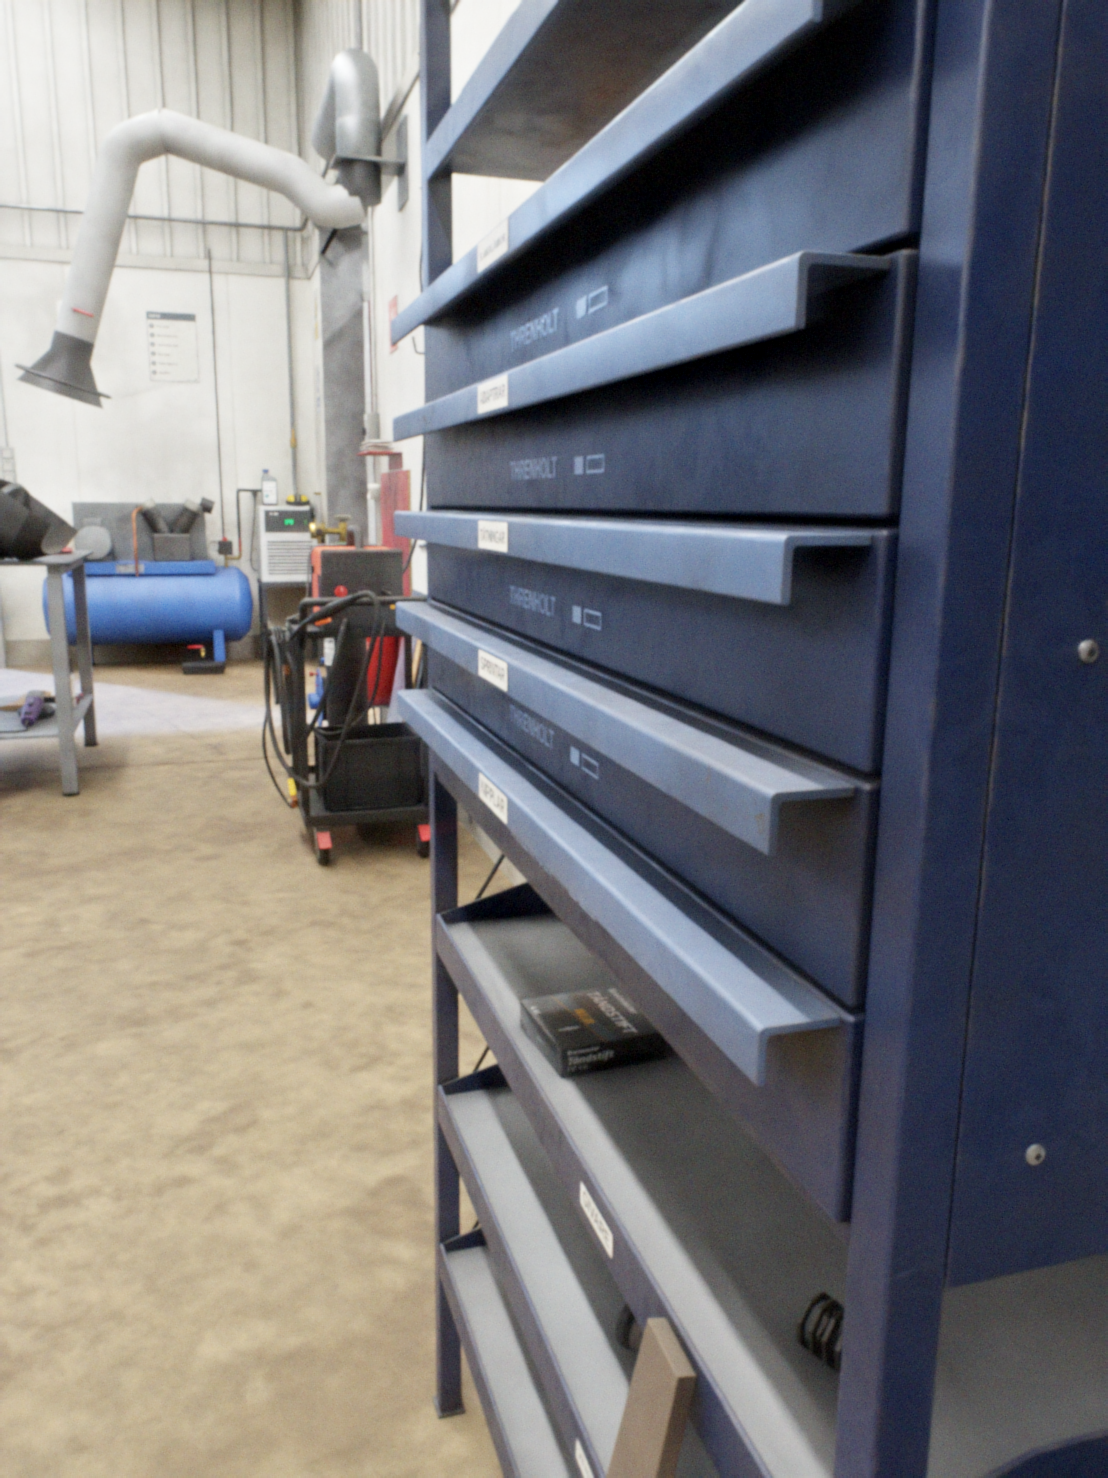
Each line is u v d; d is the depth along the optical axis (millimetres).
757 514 468
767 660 464
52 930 2829
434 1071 1264
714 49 408
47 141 6778
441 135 995
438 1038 1243
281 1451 1289
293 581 7200
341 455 7027
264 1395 1369
